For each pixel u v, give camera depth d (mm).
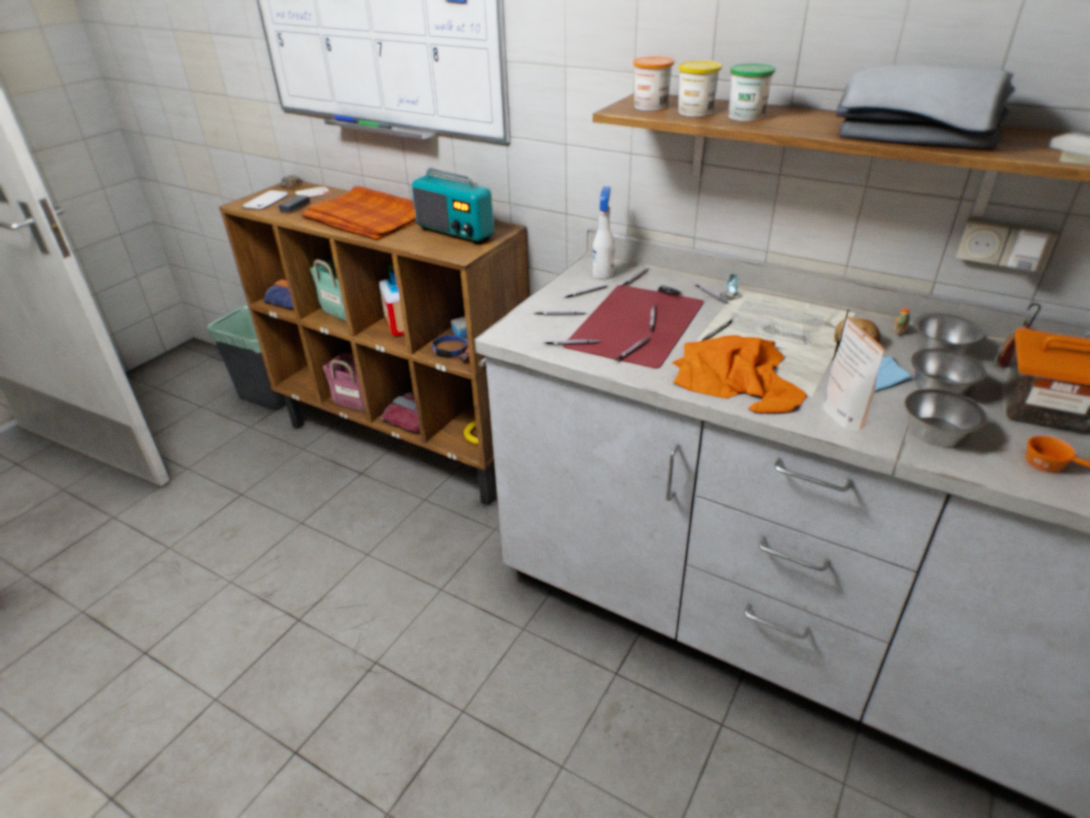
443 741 1890
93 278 3155
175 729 1939
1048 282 1621
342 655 2111
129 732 1936
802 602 1694
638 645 2113
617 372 1638
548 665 2066
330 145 2514
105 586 2348
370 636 2162
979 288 1697
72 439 2874
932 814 1717
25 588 2351
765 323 1803
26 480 2790
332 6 2201
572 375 1671
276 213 2401
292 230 2429
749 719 1919
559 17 1876
